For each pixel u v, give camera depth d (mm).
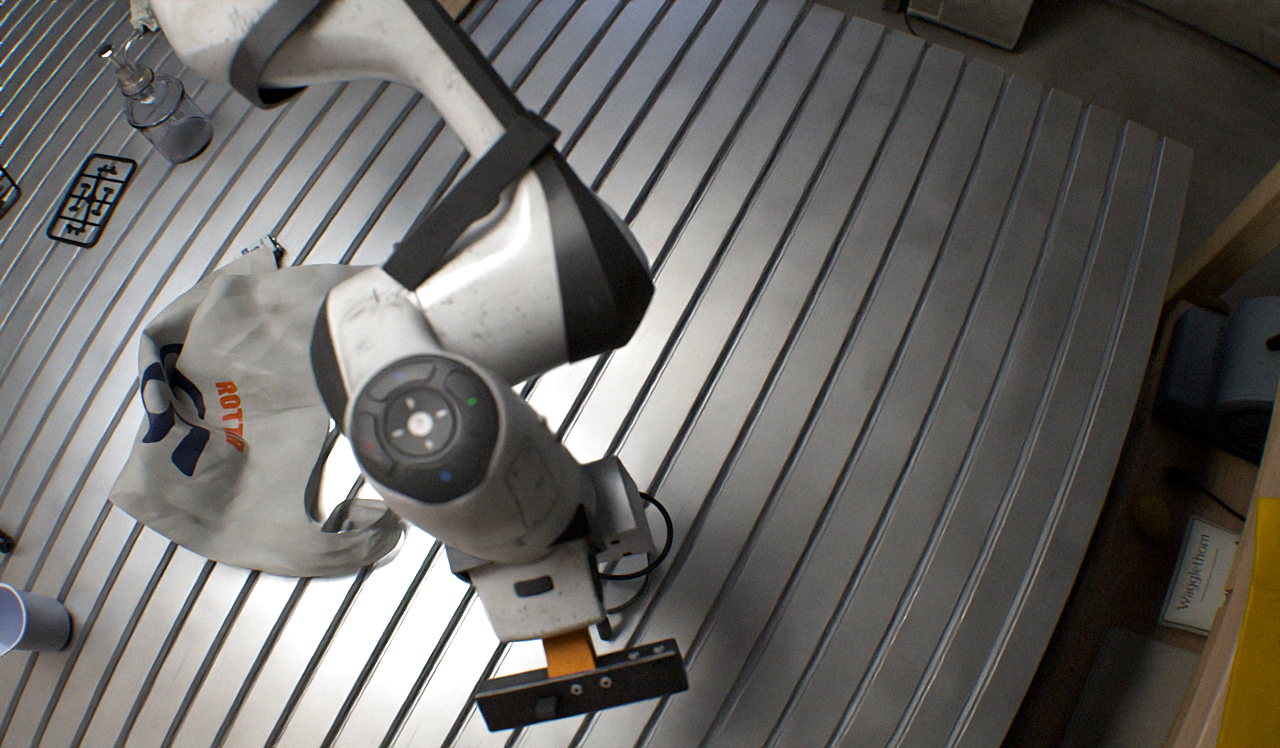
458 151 950
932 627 738
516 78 981
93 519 831
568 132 948
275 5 424
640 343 855
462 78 461
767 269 886
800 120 932
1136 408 1621
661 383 839
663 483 807
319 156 966
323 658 769
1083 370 810
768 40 975
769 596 762
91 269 943
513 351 474
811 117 933
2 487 852
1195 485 1306
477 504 407
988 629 732
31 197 996
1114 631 1212
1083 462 778
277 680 762
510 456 407
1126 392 798
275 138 982
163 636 783
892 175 900
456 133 477
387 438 401
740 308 860
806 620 751
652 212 904
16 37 1124
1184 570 1225
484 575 515
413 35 452
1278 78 1884
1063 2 2000
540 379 851
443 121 975
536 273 463
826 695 726
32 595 748
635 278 480
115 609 795
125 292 926
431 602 781
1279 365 1143
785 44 986
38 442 869
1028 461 784
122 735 750
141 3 1099
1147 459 1344
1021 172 905
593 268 462
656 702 736
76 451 861
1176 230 855
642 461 814
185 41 435
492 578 514
